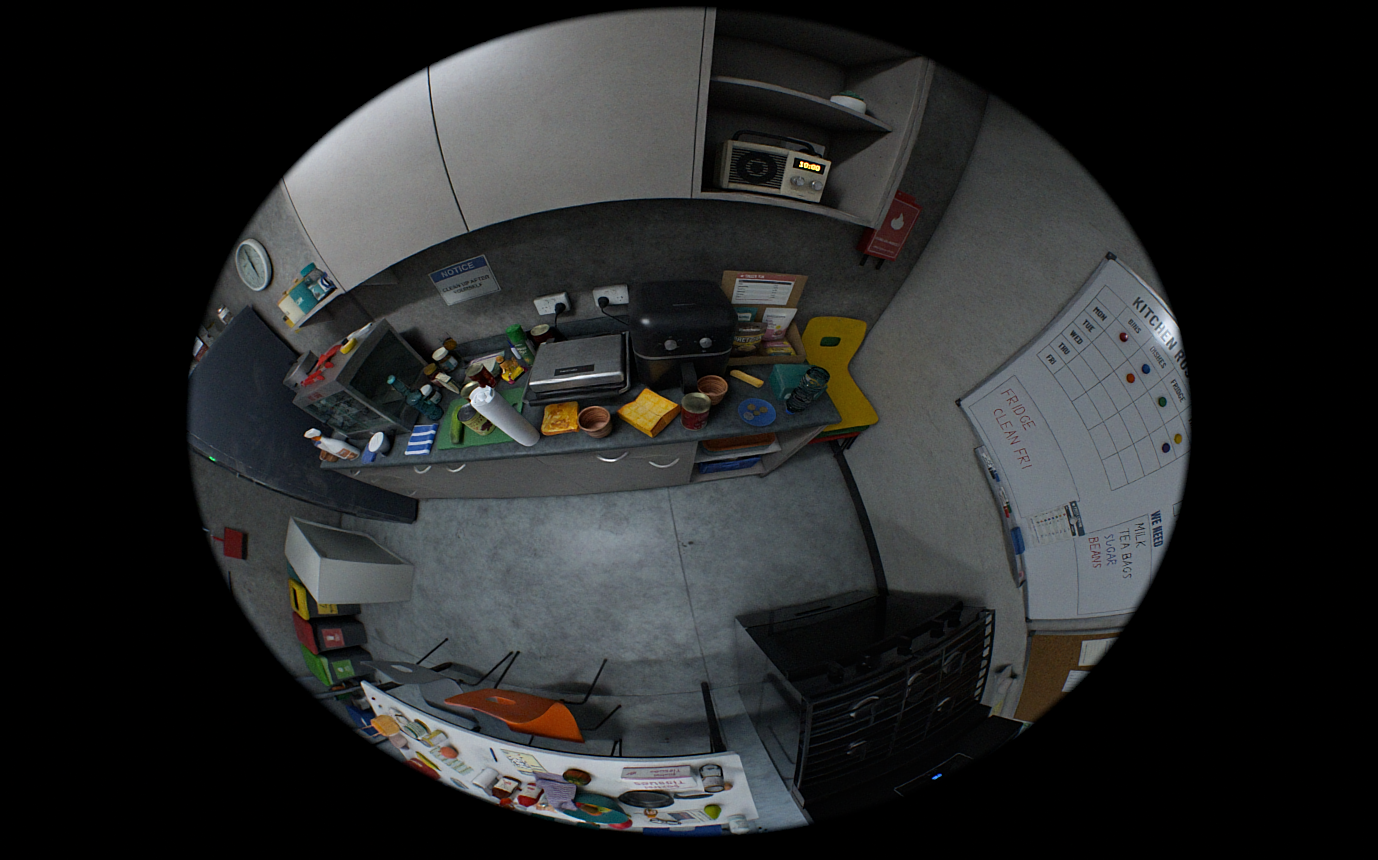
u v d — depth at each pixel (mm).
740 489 1525
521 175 221
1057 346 272
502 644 838
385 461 595
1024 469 435
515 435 603
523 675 725
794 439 1056
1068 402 268
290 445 348
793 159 287
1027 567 317
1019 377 440
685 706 707
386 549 992
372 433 595
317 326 372
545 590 1105
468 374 693
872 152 224
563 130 157
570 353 752
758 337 830
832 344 1181
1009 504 470
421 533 1159
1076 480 228
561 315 857
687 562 1270
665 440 715
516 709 290
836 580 1189
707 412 660
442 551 1123
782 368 774
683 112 157
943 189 337
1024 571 321
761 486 1538
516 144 156
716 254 718
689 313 561
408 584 894
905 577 940
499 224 456
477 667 677
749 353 895
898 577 991
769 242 679
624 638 984
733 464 1331
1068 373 254
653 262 721
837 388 1241
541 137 158
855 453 1449
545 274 676
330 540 559
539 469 860
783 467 1613
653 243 652
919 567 866
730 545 1331
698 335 596
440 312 663
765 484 1546
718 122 265
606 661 868
